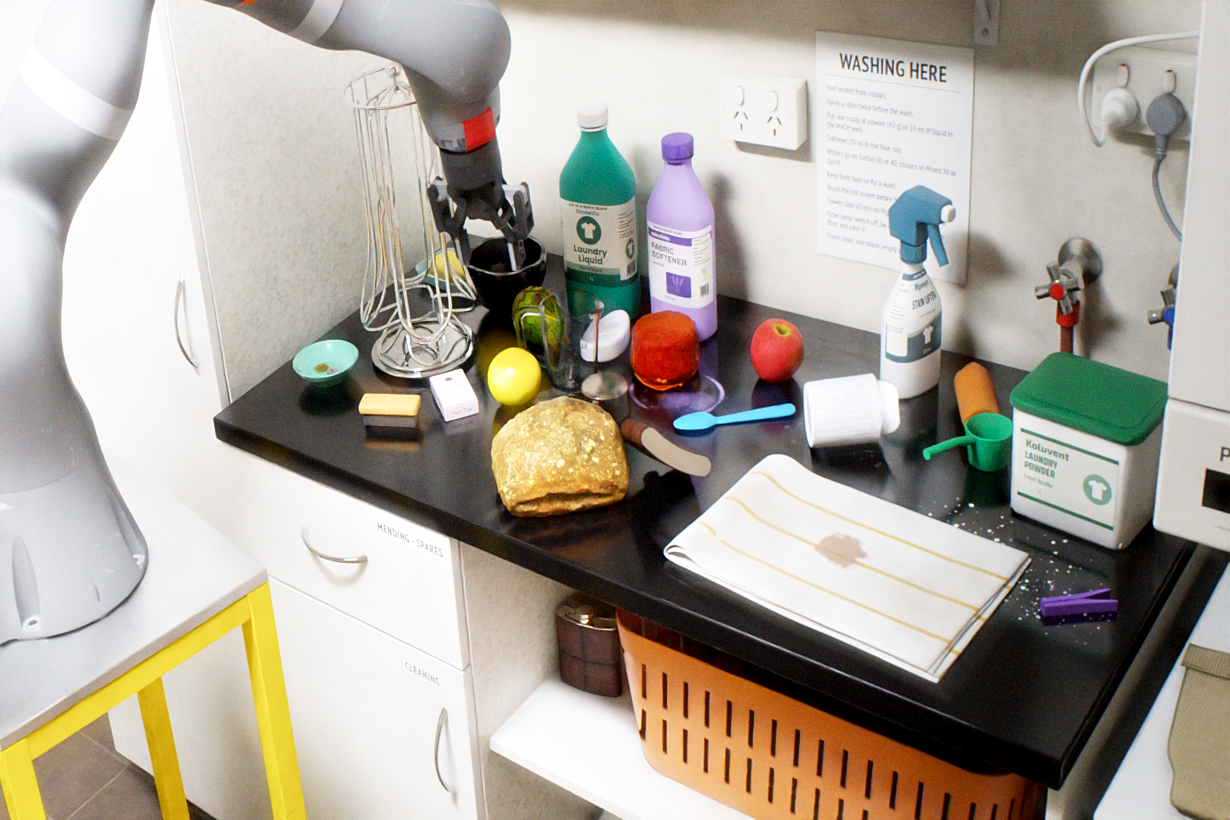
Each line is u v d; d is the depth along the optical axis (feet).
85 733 10.706
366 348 7.672
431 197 6.576
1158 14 5.421
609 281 7.240
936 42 6.106
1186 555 5.287
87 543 6.180
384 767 7.478
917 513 5.707
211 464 7.848
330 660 7.487
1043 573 5.310
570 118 7.668
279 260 7.668
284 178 7.581
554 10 7.494
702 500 6.089
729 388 6.690
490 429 6.838
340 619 7.295
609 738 6.820
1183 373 4.255
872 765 6.250
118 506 6.373
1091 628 5.042
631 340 7.192
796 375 6.658
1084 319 6.053
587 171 7.104
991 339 6.394
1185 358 4.235
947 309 6.500
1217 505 4.298
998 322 6.342
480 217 6.482
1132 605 5.082
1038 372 5.508
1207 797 4.514
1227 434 4.206
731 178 7.087
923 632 5.176
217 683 8.630
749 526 5.849
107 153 5.748
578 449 6.137
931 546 5.529
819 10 6.444
